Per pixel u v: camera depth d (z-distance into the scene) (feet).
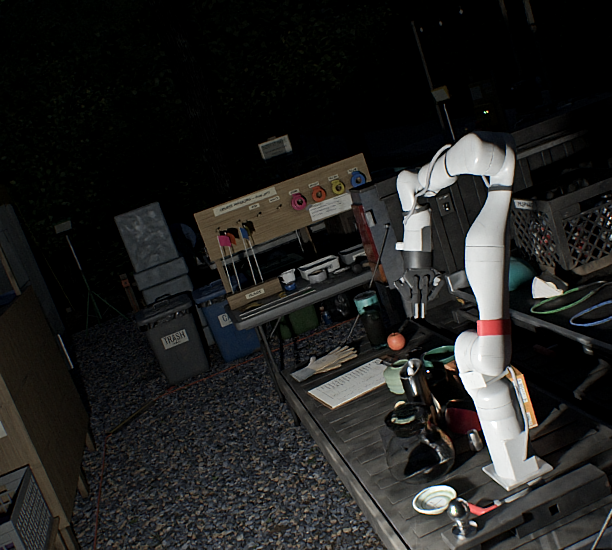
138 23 49.927
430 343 8.458
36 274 28.005
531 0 95.568
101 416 19.206
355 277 13.964
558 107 21.338
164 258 21.618
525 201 8.265
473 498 5.209
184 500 12.938
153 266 21.588
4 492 11.247
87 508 13.968
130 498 13.773
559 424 5.762
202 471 13.821
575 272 7.955
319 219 15.543
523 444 5.146
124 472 15.116
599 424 5.589
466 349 5.052
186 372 19.738
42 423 12.668
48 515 11.451
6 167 36.695
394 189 9.318
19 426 11.500
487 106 26.907
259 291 14.830
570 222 7.859
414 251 5.948
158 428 16.891
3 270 22.730
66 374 16.387
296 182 15.320
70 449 13.979
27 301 15.298
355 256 15.136
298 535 10.627
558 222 7.829
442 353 7.559
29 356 13.612
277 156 21.008
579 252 8.036
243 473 13.164
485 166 4.917
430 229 5.935
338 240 20.909
